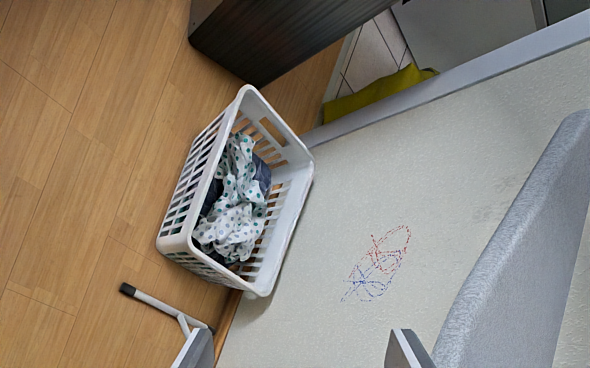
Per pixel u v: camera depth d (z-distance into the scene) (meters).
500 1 1.343
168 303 1.162
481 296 0.355
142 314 1.117
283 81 1.259
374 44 1.485
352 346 0.872
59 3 0.851
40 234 0.918
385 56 1.537
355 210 0.988
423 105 0.923
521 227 0.380
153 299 1.103
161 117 1.038
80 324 1.016
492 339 0.379
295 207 1.091
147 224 1.073
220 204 1.001
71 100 0.902
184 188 1.033
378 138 1.002
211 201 1.029
